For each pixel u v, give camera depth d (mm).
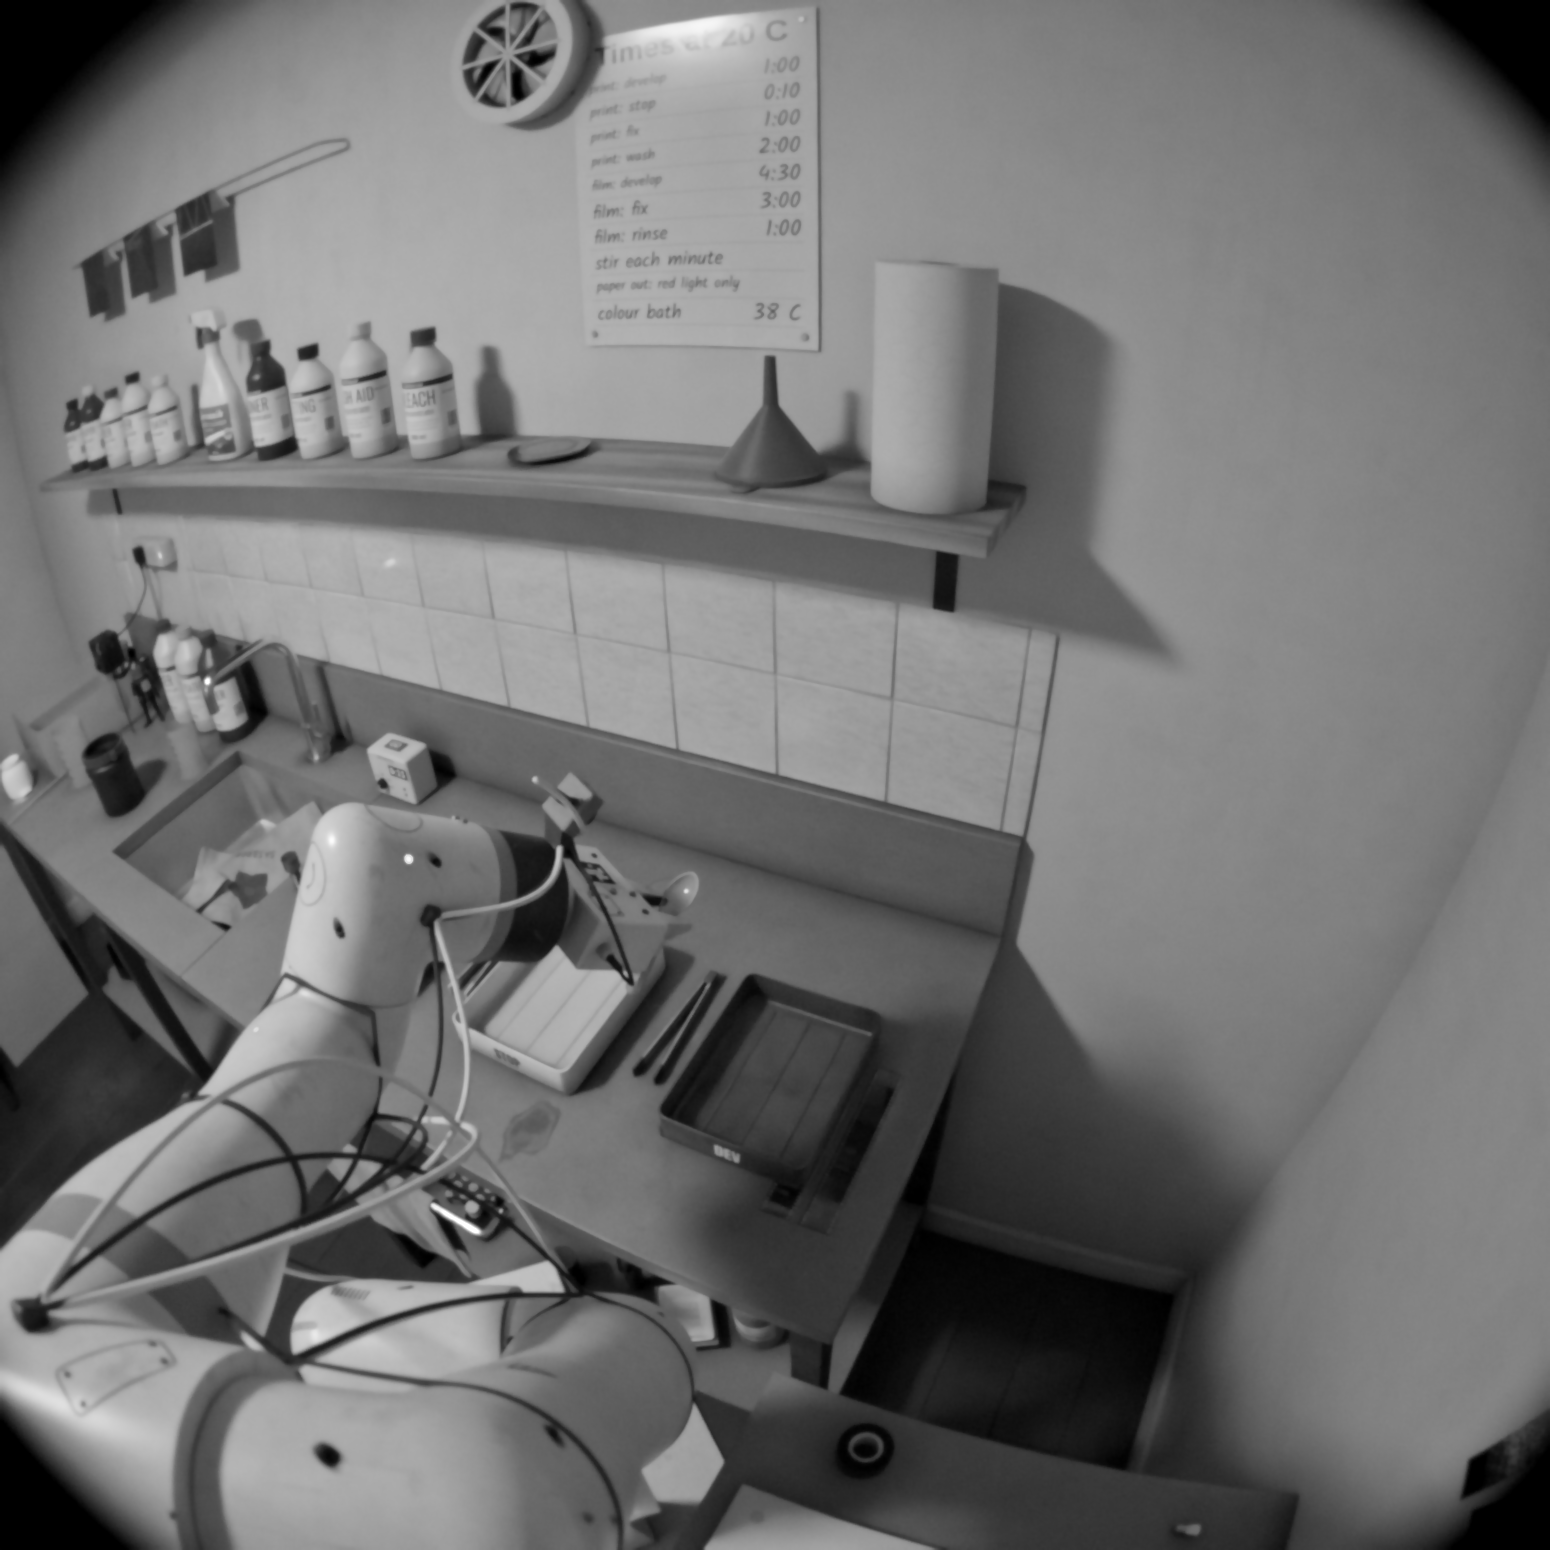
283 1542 150
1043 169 685
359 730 1581
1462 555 698
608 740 1308
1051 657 972
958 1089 1452
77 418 1393
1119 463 826
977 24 614
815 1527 645
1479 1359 442
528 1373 295
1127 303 731
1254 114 562
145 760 1581
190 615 1713
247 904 1473
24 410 1668
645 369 980
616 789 1357
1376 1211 802
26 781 1477
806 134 746
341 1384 476
